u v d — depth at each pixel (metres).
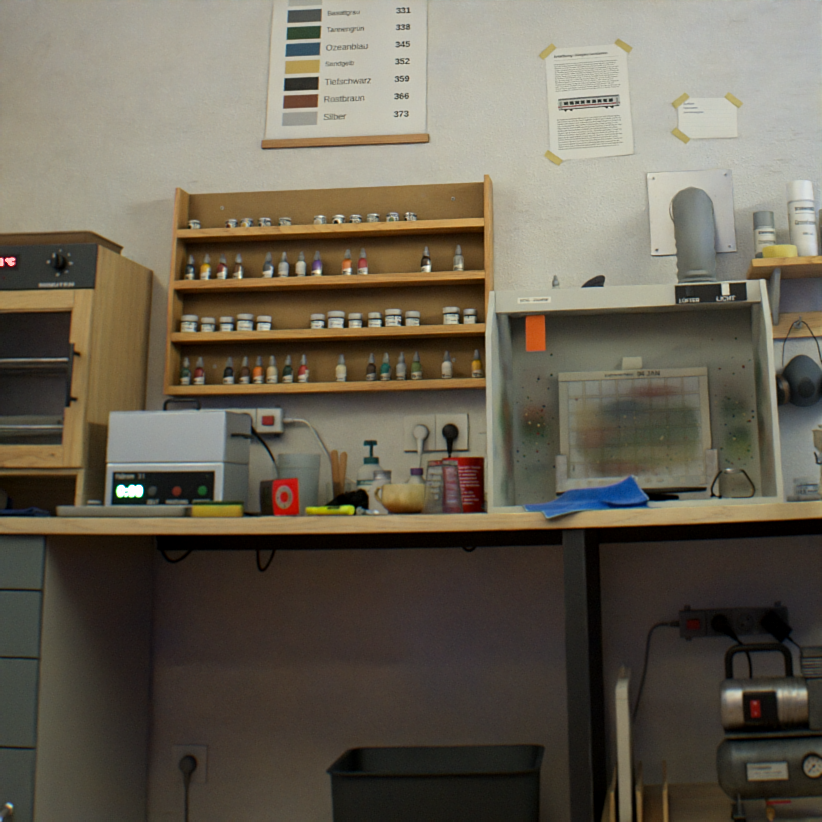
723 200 3.147
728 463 2.826
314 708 2.833
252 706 2.842
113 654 2.646
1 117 3.353
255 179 3.251
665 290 2.646
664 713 2.784
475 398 3.039
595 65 3.286
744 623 2.804
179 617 2.916
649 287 2.651
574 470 2.822
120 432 2.718
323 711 2.830
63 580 2.448
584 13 3.336
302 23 3.376
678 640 2.833
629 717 2.449
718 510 2.312
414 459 3.002
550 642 2.849
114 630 2.663
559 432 2.873
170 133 3.306
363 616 2.893
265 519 2.358
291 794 2.775
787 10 3.302
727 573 2.873
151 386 3.097
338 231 3.111
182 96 3.337
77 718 2.449
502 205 3.187
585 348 2.930
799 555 2.874
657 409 2.851
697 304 2.636
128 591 2.753
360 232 3.127
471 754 2.574
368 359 3.038
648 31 3.309
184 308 3.148
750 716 2.322
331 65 3.332
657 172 3.182
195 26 3.399
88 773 2.471
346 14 3.376
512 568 2.907
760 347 2.684
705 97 3.242
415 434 2.989
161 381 3.099
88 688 2.512
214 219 3.217
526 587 2.892
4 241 2.924
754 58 3.266
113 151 3.301
